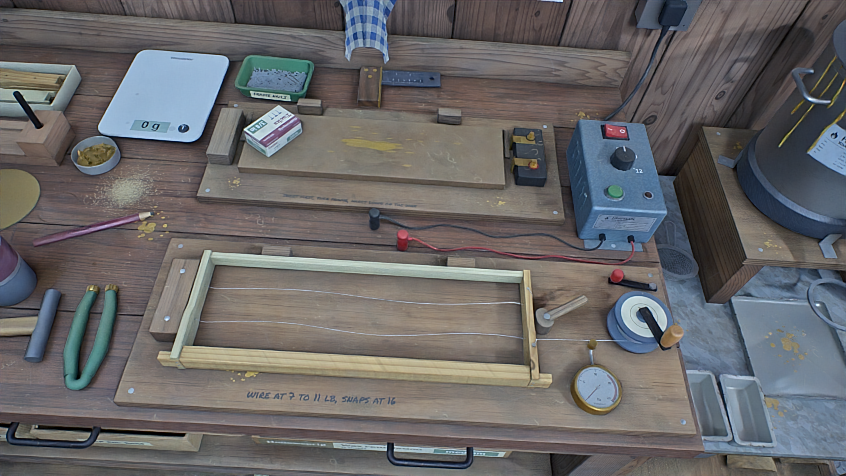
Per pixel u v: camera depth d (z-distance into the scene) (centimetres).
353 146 91.8
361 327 75.2
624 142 88.7
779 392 100.2
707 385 98.5
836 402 100.2
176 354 68.1
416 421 69.5
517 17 100.8
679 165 130.5
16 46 106.0
